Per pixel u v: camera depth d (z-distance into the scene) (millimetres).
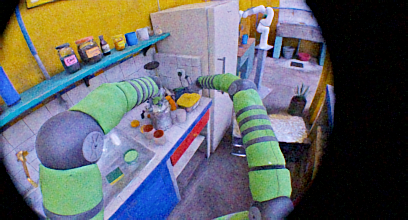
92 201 202
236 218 379
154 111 1021
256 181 351
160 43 1405
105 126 250
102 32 1036
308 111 2028
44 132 189
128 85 355
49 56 824
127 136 1140
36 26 729
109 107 269
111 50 1080
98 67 846
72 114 217
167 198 1173
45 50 799
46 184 181
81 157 194
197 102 1257
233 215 418
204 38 1100
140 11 1228
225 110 1719
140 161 948
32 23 708
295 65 3165
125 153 973
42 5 717
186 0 1643
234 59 1514
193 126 1164
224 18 1091
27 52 730
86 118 225
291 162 1509
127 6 1125
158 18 1263
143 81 436
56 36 824
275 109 2224
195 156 1773
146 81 451
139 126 1213
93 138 212
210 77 750
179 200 1444
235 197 1379
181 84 1406
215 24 1000
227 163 1698
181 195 1507
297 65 3152
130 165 936
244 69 2731
